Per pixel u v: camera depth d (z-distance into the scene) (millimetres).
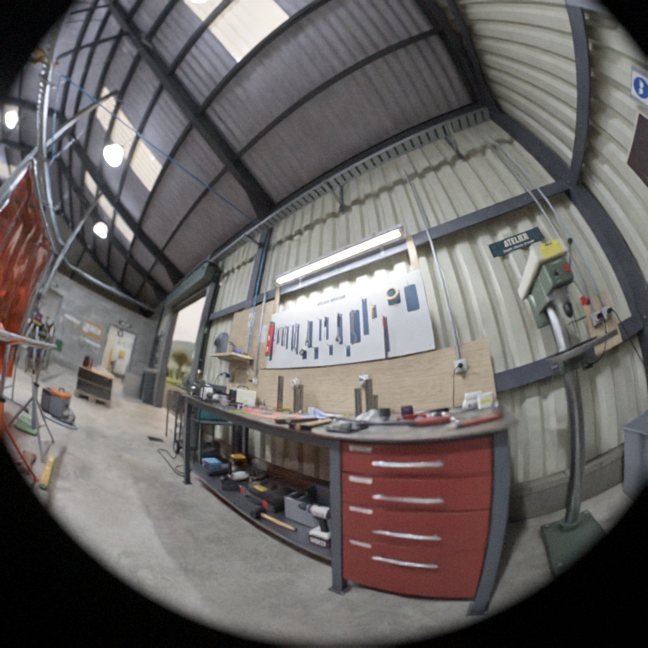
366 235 2379
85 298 4164
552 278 651
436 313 1539
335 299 1988
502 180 1637
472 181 1805
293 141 3162
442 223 1709
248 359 2325
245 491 948
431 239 1672
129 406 2851
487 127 1934
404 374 1356
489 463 385
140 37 1406
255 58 2199
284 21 1654
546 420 746
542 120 1141
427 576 201
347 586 275
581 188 965
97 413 1541
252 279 3108
